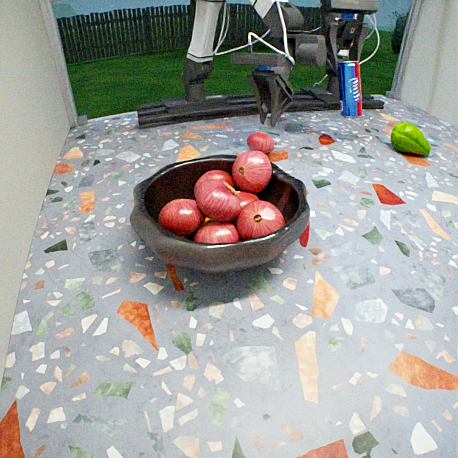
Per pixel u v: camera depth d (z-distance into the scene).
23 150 0.508
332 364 0.325
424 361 0.316
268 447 0.259
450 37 0.885
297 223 0.375
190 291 0.413
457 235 0.491
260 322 0.374
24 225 0.473
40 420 0.269
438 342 0.333
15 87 0.488
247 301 0.399
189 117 0.895
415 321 0.361
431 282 0.410
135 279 0.429
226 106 0.903
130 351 0.342
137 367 0.327
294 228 0.374
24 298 0.397
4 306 0.352
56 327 0.363
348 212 0.545
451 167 0.702
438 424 0.258
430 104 1.050
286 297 0.403
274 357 0.337
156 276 0.434
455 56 0.888
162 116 0.864
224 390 0.307
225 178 0.457
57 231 0.514
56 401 0.288
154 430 0.272
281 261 0.454
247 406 0.293
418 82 1.074
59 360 0.327
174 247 0.346
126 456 0.250
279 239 0.357
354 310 0.382
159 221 0.421
